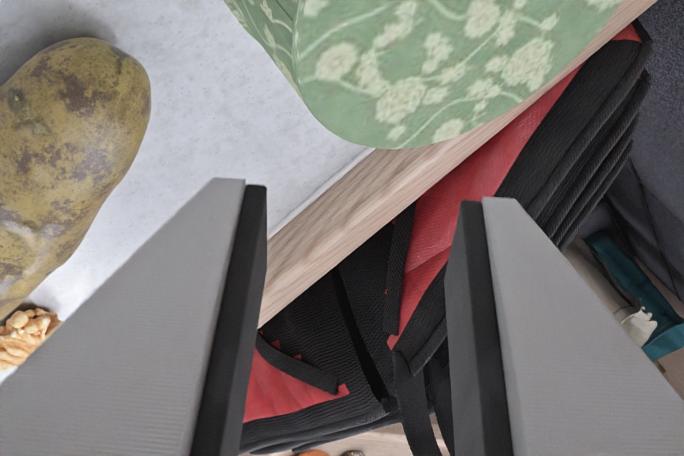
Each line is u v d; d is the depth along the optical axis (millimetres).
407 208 324
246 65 234
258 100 249
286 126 265
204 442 53
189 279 61
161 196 260
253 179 278
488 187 305
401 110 147
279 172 283
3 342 262
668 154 979
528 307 61
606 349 58
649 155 1080
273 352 380
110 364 53
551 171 300
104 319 57
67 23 191
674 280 1979
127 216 259
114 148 188
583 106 294
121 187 247
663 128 899
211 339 59
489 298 64
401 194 297
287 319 381
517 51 151
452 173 315
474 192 308
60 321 271
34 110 176
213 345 59
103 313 57
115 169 193
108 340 55
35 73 178
